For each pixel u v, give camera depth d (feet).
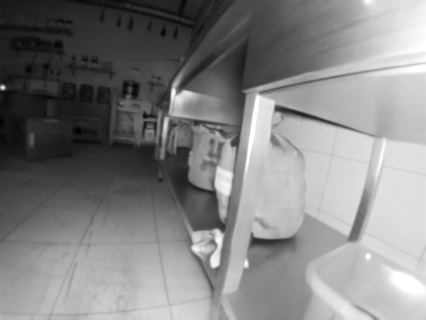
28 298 1.125
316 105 0.828
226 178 1.752
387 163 1.651
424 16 0.220
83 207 3.005
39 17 8.148
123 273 1.788
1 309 0.919
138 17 11.110
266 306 0.952
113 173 5.340
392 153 1.609
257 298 1.011
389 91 0.432
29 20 7.929
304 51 0.514
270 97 0.843
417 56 0.257
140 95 12.292
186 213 2.089
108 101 10.798
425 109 0.473
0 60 8.046
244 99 3.696
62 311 1.146
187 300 1.606
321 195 2.418
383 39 0.300
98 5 9.206
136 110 10.543
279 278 1.206
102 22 10.269
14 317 0.916
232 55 1.624
